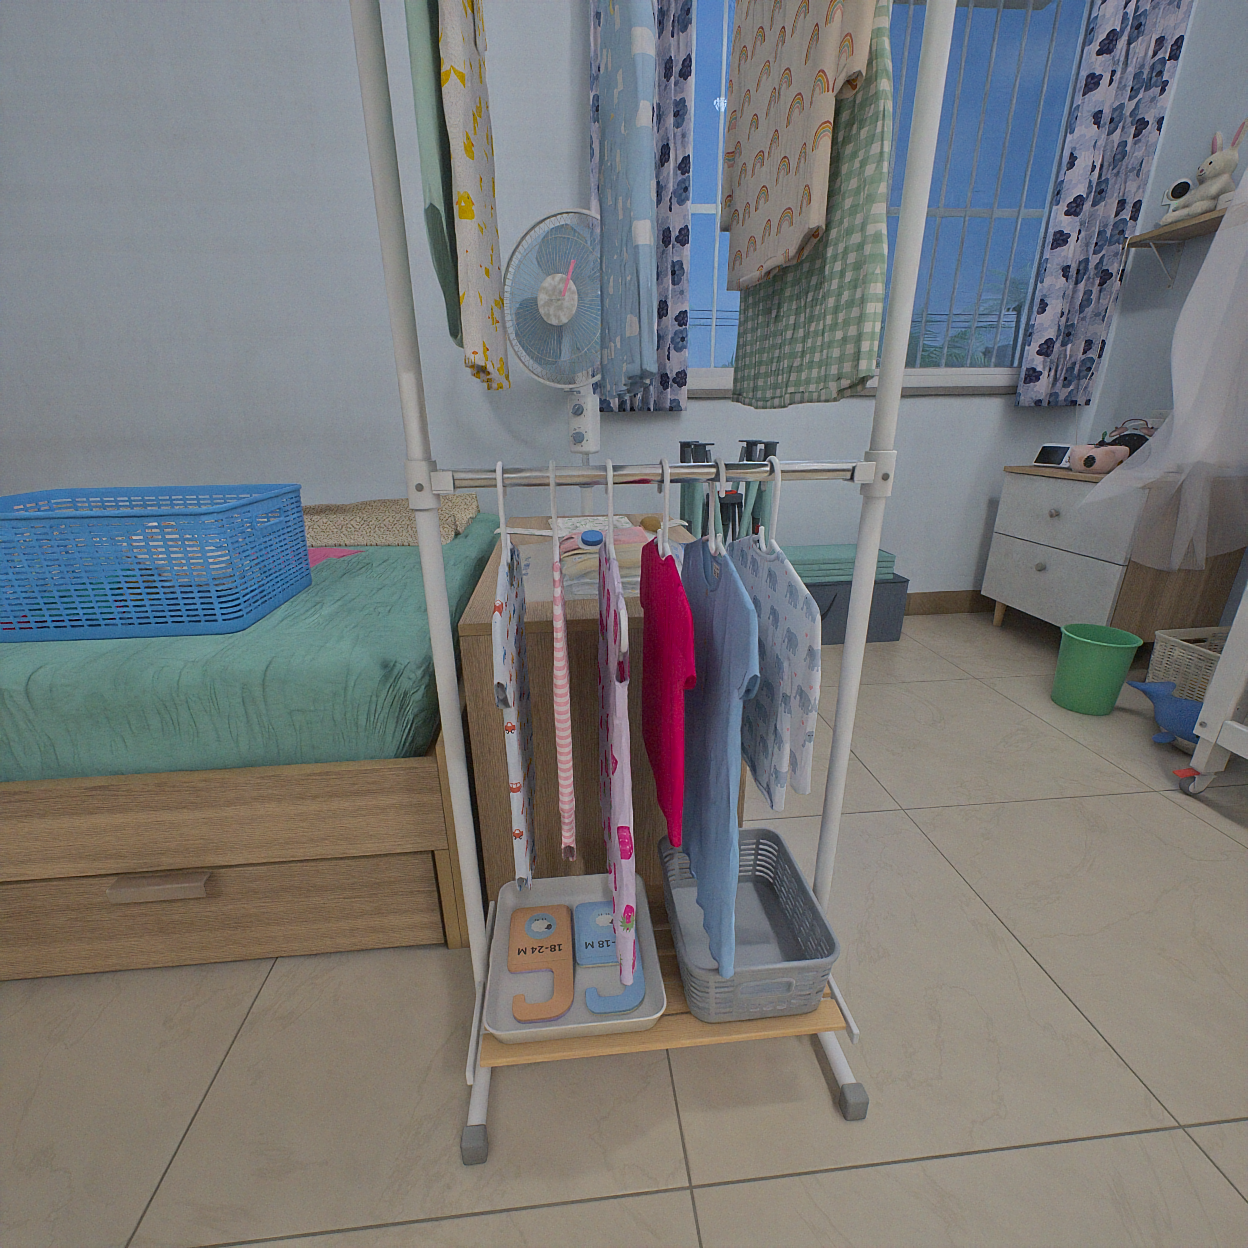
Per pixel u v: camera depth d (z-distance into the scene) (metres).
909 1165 0.664
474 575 1.400
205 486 1.119
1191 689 1.606
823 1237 0.607
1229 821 1.208
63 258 1.792
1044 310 2.000
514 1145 0.687
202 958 0.900
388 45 1.694
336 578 1.218
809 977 0.672
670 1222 0.620
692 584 0.700
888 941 0.946
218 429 1.990
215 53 1.665
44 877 0.829
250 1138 0.698
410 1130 0.703
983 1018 0.824
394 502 1.942
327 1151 0.684
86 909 0.851
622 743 0.537
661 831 0.938
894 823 1.216
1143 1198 0.634
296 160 1.764
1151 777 1.356
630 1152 0.679
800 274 0.494
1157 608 1.787
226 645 0.858
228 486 1.122
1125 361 2.112
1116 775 1.366
